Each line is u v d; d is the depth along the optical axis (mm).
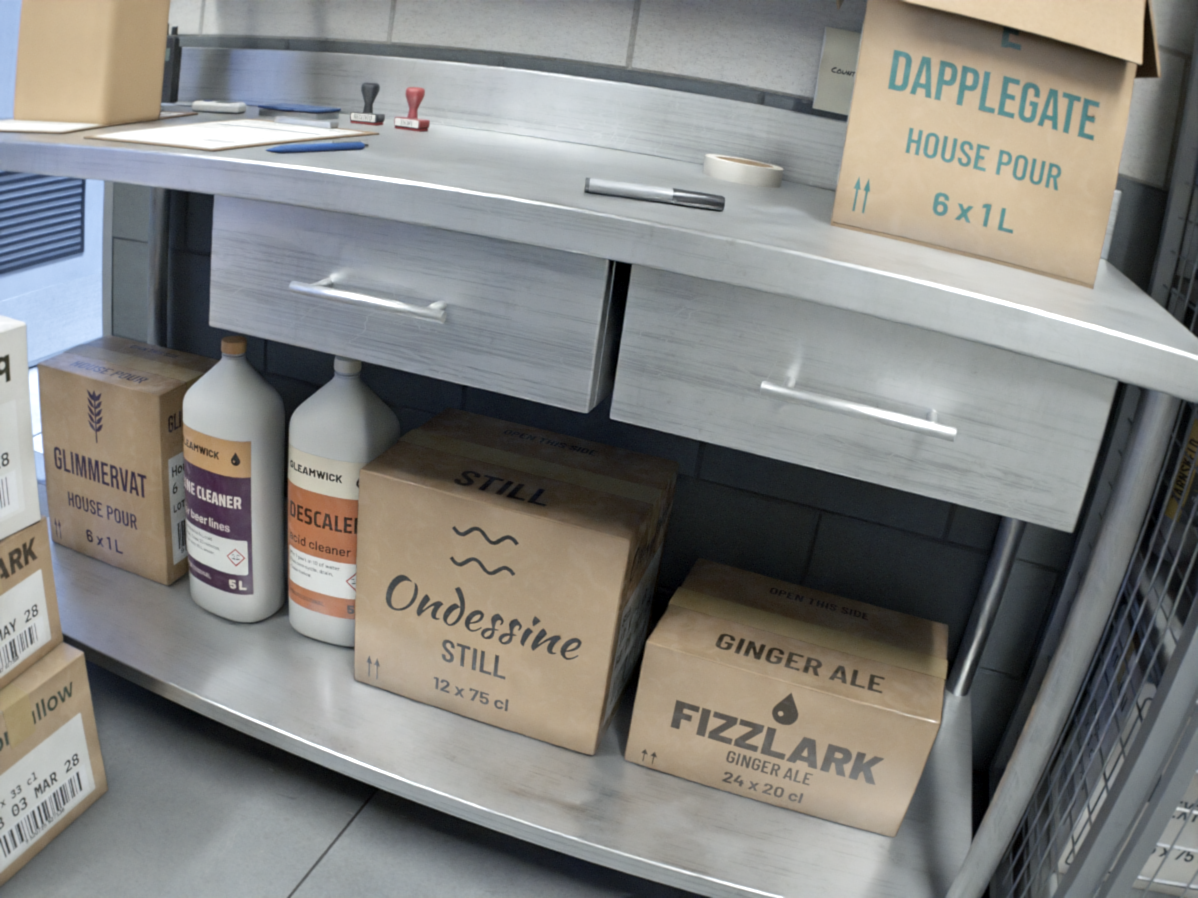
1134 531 822
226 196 981
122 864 1152
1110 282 1035
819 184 1353
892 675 1189
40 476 2105
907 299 792
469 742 1261
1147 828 873
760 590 1350
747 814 1198
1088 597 856
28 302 2629
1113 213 1233
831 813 1192
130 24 1149
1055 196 925
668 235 836
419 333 964
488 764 1227
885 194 970
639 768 1260
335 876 1223
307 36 1527
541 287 911
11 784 1060
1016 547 1397
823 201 1201
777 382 874
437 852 1300
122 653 1295
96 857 1150
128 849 1179
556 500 1217
